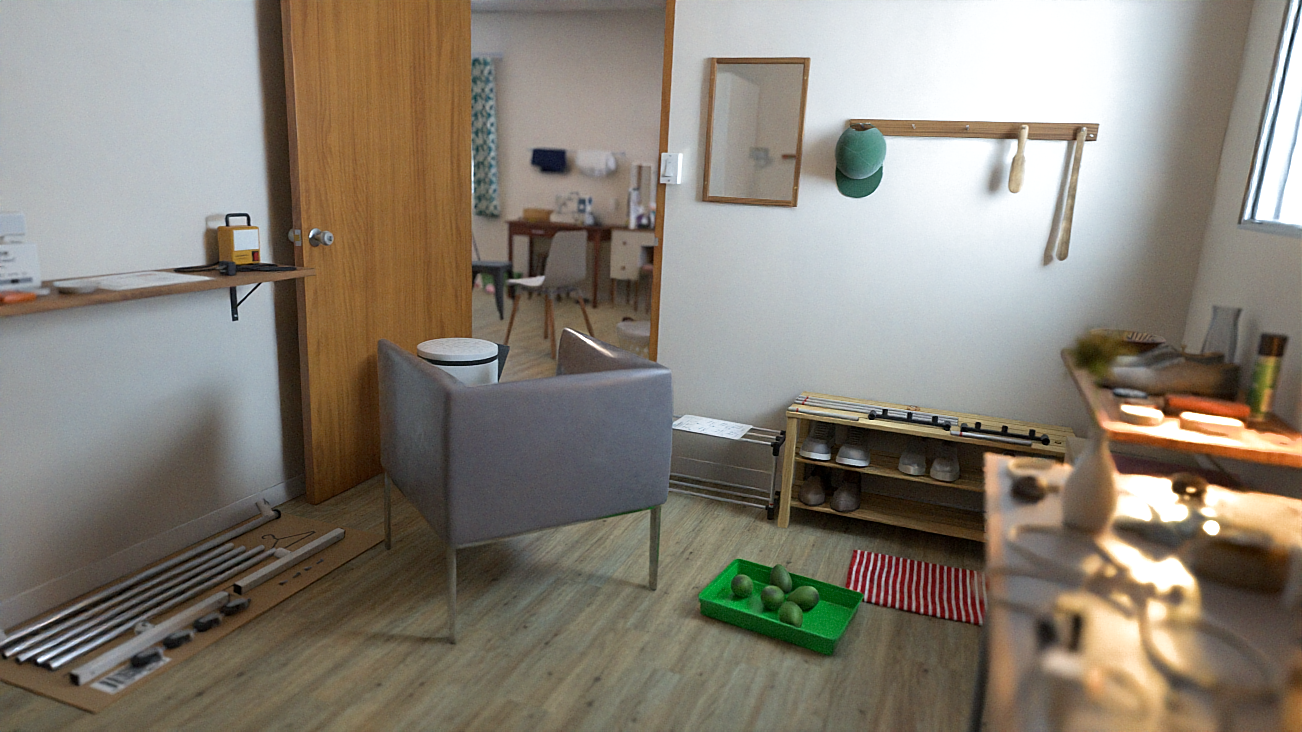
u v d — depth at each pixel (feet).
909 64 9.838
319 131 9.558
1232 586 4.011
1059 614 3.226
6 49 6.906
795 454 10.332
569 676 7.118
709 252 11.161
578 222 25.839
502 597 8.349
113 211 7.897
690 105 10.864
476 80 26.609
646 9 24.833
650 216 25.406
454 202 12.194
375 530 9.707
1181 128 9.017
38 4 7.089
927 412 10.278
